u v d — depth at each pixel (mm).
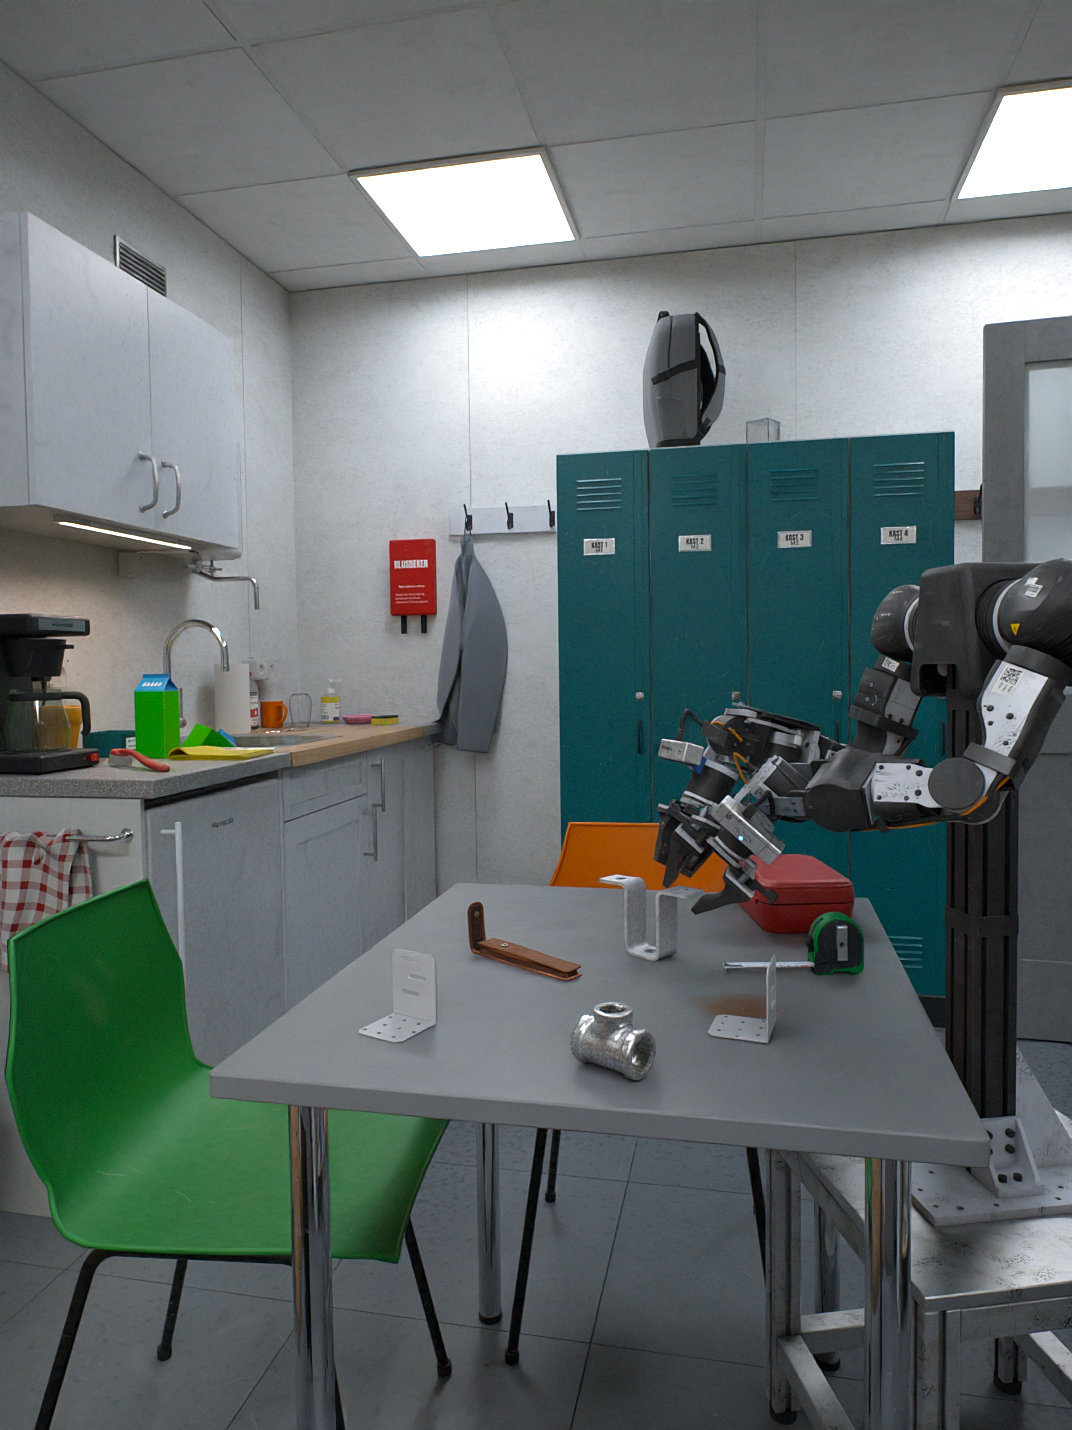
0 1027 1953
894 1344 832
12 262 1946
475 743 3519
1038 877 2766
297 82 2384
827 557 2865
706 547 2937
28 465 1964
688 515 2946
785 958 1232
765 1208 1508
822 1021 1015
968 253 3208
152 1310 1661
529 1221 1548
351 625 3733
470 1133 2278
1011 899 1175
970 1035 1179
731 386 3390
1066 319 2670
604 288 3469
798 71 2366
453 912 1483
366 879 2985
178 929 1923
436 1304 1669
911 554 2815
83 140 2569
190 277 3065
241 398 3373
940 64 2343
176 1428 1401
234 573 3323
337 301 3687
